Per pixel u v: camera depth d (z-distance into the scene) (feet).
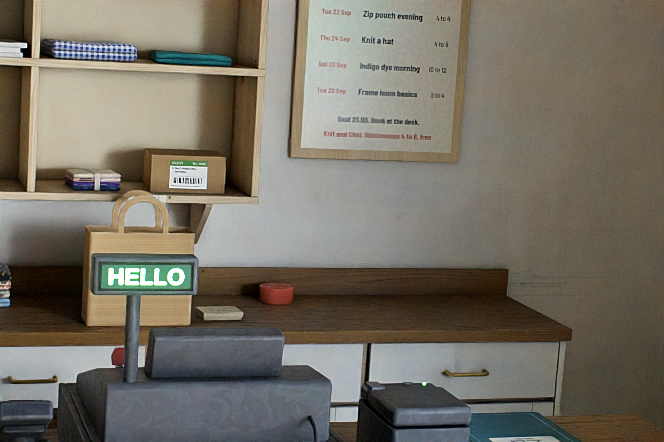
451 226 14.148
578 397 14.873
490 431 8.734
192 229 13.221
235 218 13.494
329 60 13.452
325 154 13.590
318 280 13.778
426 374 12.702
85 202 13.058
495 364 12.884
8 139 12.742
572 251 14.582
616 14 14.304
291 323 12.505
